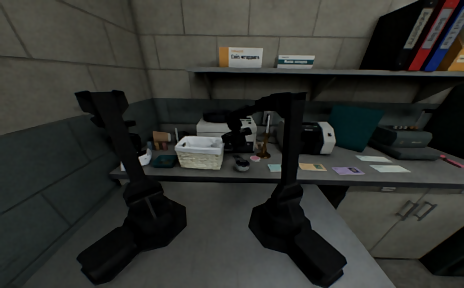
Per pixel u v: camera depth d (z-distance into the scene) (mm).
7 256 436
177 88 1138
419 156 938
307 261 397
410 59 804
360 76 1066
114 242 413
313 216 567
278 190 436
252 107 488
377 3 872
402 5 873
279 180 764
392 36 817
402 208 893
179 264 415
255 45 989
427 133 968
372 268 414
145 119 1089
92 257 379
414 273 1169
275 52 1006
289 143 384
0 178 418
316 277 382
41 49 498
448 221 943
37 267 505
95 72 691
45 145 516
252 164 879
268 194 669
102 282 371
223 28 948
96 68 695
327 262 377
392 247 1111
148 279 384
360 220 960
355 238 491
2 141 420
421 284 1106
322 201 637
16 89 444
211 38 976
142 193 463
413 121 1223
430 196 837
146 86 1089
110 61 771
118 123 387
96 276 364
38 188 501
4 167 425
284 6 888
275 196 434
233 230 510
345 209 910
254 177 765
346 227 527
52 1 523
